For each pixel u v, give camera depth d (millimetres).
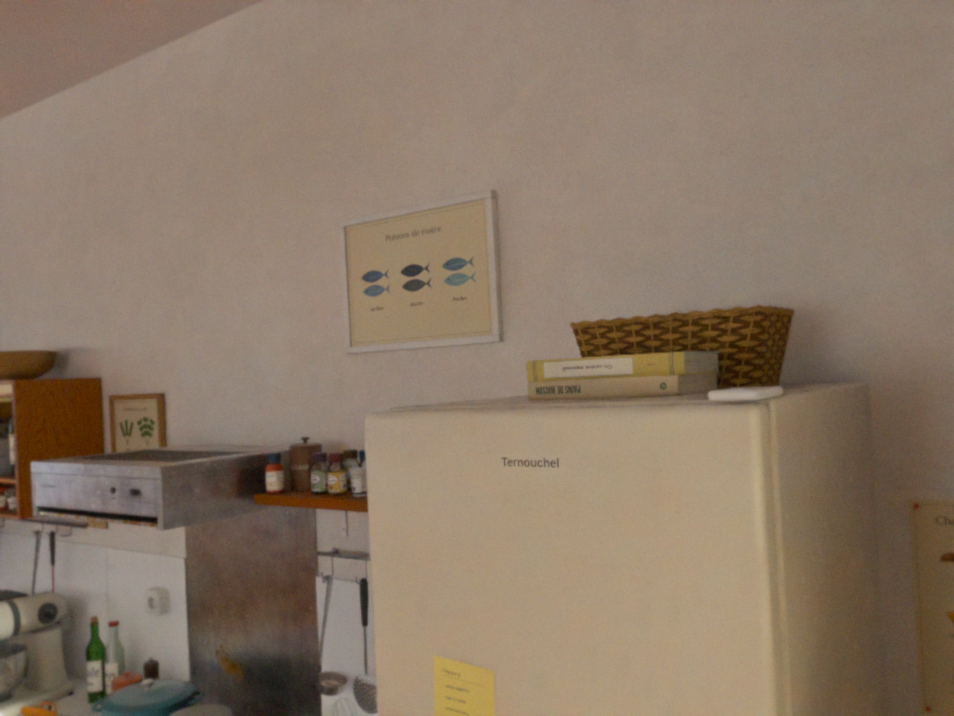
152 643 2754
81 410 2862
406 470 1209
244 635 2493
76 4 2380
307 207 2318
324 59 2271
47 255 3129
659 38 1713
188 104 2621
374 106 2168
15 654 2836
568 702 1059
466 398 2011
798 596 1012
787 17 1565
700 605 957
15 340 3279
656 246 1723
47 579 3139
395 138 2129
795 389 1216
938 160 1425
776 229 1583
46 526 3163
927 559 1442
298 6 2327
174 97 2662
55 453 2781
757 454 920
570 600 1055
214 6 2435
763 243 1597
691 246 1680
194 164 2608
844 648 1197
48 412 2769
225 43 2512
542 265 1882
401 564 1217
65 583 3065
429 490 1185
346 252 2211
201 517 2011
